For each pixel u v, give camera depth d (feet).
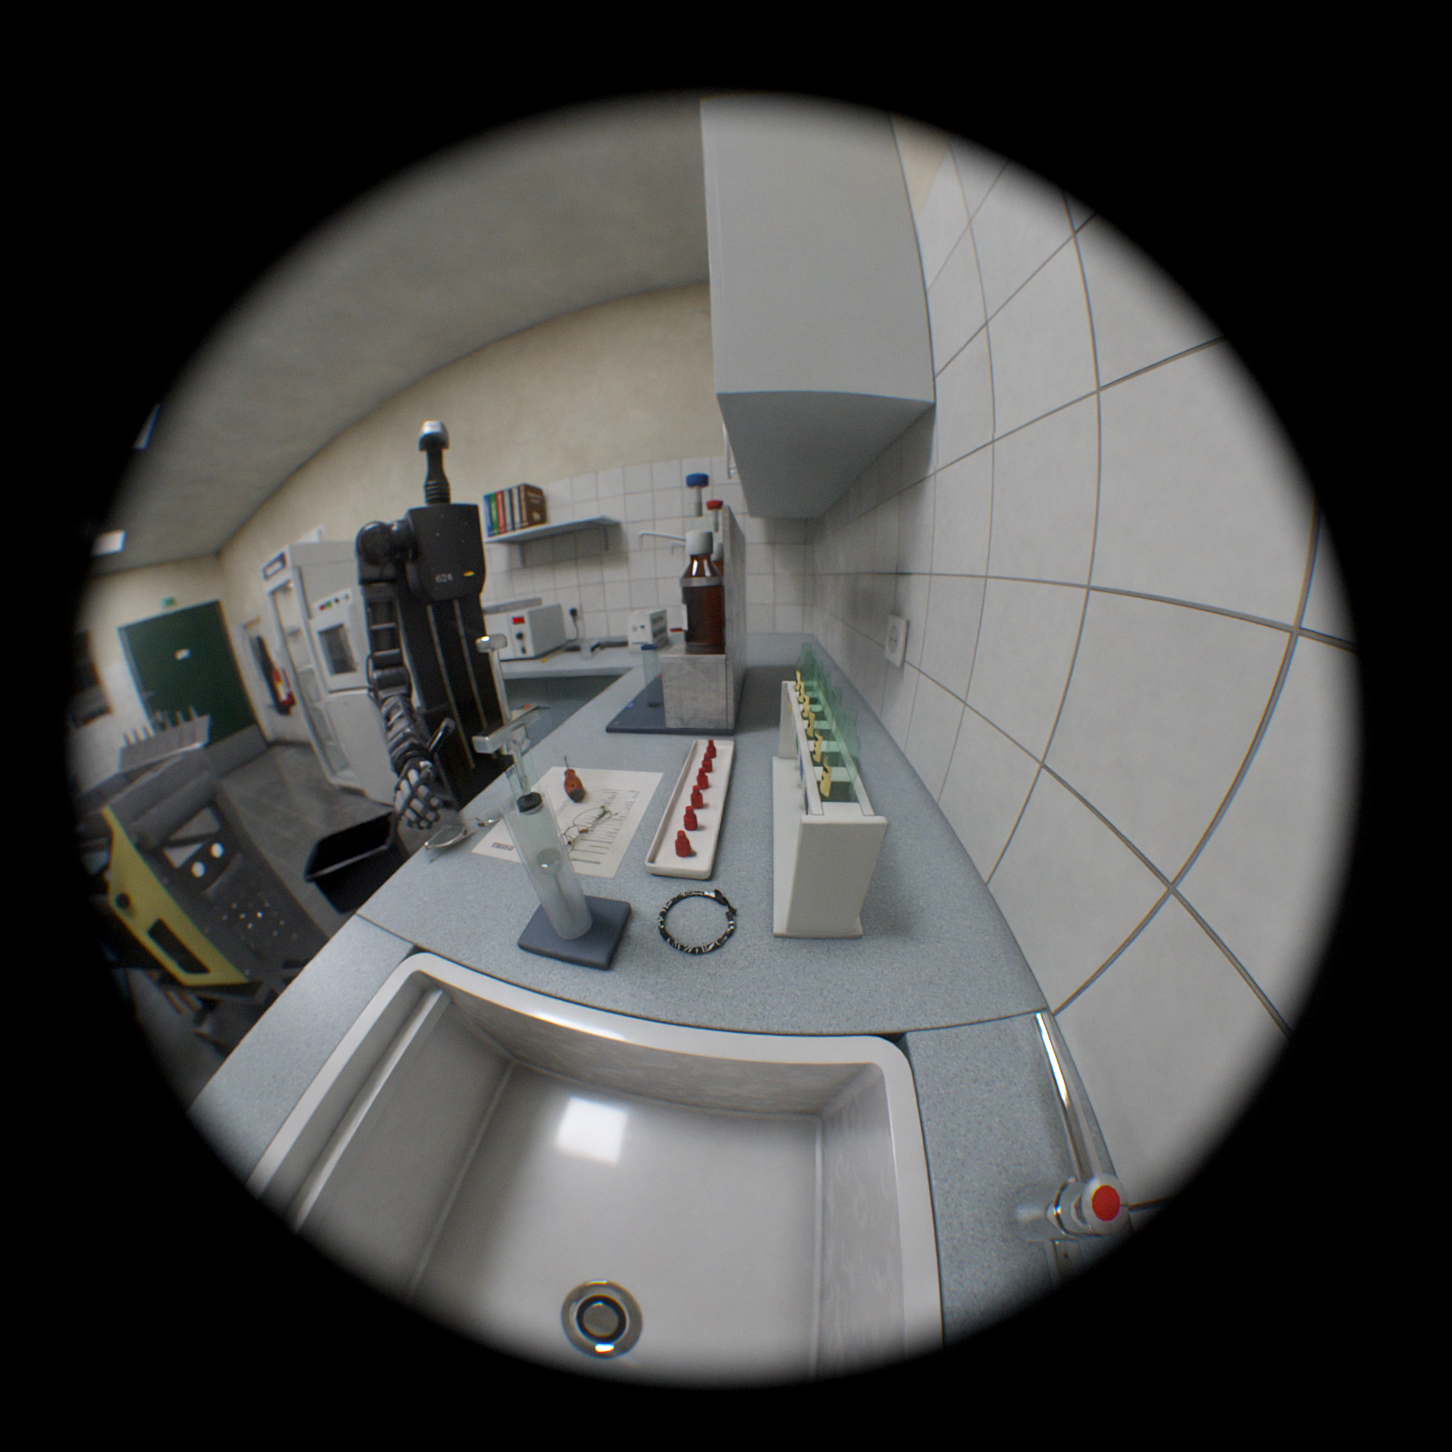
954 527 1.172
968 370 0.802
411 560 1.942
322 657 4.879
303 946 2.134
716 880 1.146
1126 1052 0.315
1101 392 0.351
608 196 1.510
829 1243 0.456
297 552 4.057
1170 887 0.344
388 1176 0.388
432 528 1.903
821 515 4.357
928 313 0.881
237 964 1.297
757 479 2.713
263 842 4.644
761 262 0.877
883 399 1.163
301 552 4.143
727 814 1.476
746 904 1.049
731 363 1.158
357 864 3.708
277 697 8.476
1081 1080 0.386
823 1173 0.706
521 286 2.703
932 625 1.481
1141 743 0.453
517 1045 0.931
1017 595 0.853
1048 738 0.755
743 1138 0.867
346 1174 0.273
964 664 1.216
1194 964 0.251
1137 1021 0.322
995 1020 0.598
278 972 1.703
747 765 1.843
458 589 2.200
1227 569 0.226
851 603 3.035
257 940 1.604
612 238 2.184
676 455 4.696
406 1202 0.384
